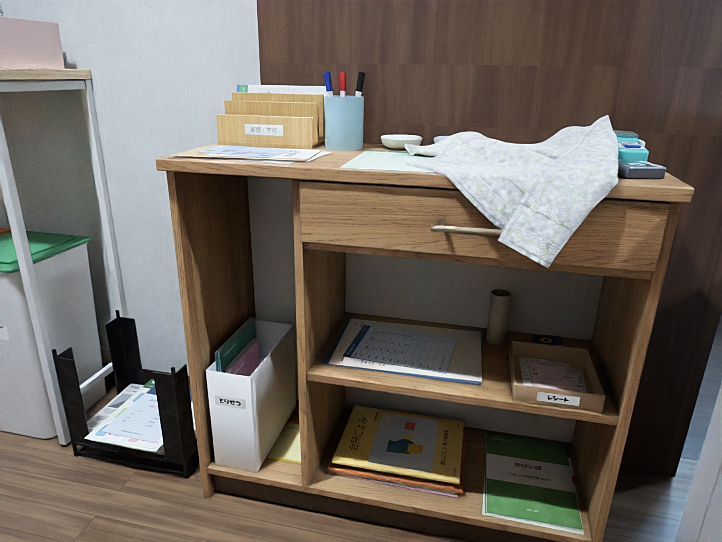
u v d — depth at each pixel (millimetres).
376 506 1122
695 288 1110
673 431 1230
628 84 1011
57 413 1317
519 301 1175
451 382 999
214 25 1198
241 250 1233
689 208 1060
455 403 1302
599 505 974
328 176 851
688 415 1208
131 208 1416
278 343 1206
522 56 1037
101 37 1271
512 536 1066
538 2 1000
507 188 783
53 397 1300
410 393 982
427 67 1085
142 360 1590
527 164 836
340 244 893
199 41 1219
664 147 1034
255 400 1105
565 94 1042
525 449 1233
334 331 1188
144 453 1268
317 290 1040
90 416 1473
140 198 1399
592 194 750
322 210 880
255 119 1047
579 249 804
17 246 1164
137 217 1421
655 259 783
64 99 1351
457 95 1090
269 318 1344
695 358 1160
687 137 1019
